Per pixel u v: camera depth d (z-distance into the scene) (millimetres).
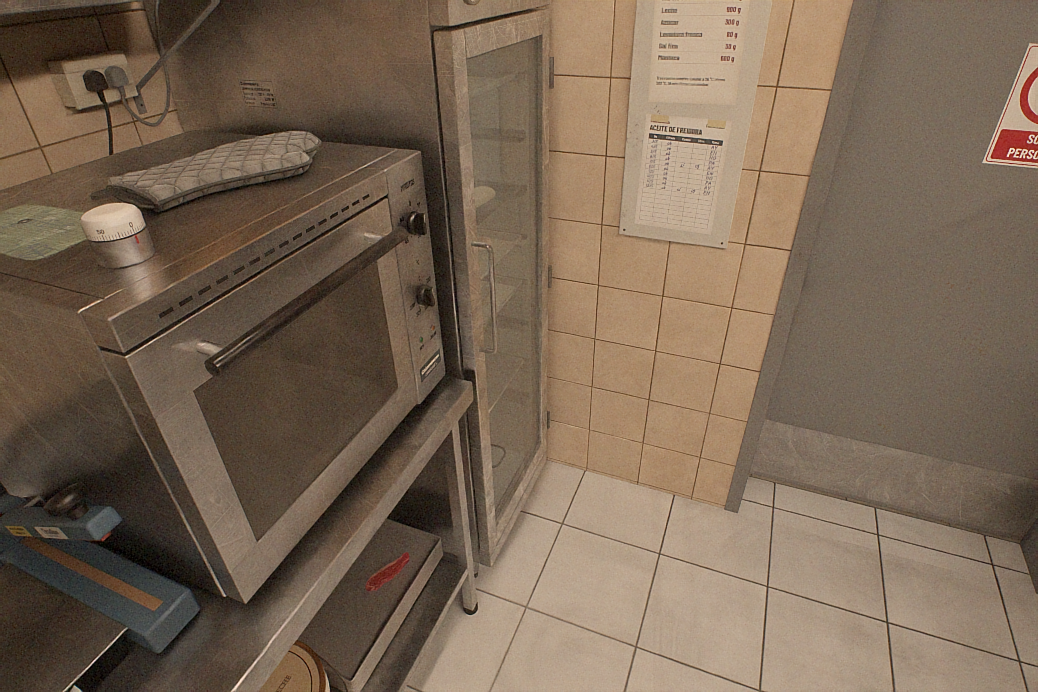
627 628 1731
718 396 1854
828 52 1275
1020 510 1874
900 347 1753
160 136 1265
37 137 1045
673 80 1418
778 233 1521
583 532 2024
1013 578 1826
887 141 1490
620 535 2010
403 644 1460
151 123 1177
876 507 2079
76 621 800
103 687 781
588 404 2080
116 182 846
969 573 1847
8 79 985
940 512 1992
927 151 1468
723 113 1415
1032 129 1361
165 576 925
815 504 2099
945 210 1520
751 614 1757
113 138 1172
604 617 1762
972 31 1311
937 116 1421
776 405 2022
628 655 1664
